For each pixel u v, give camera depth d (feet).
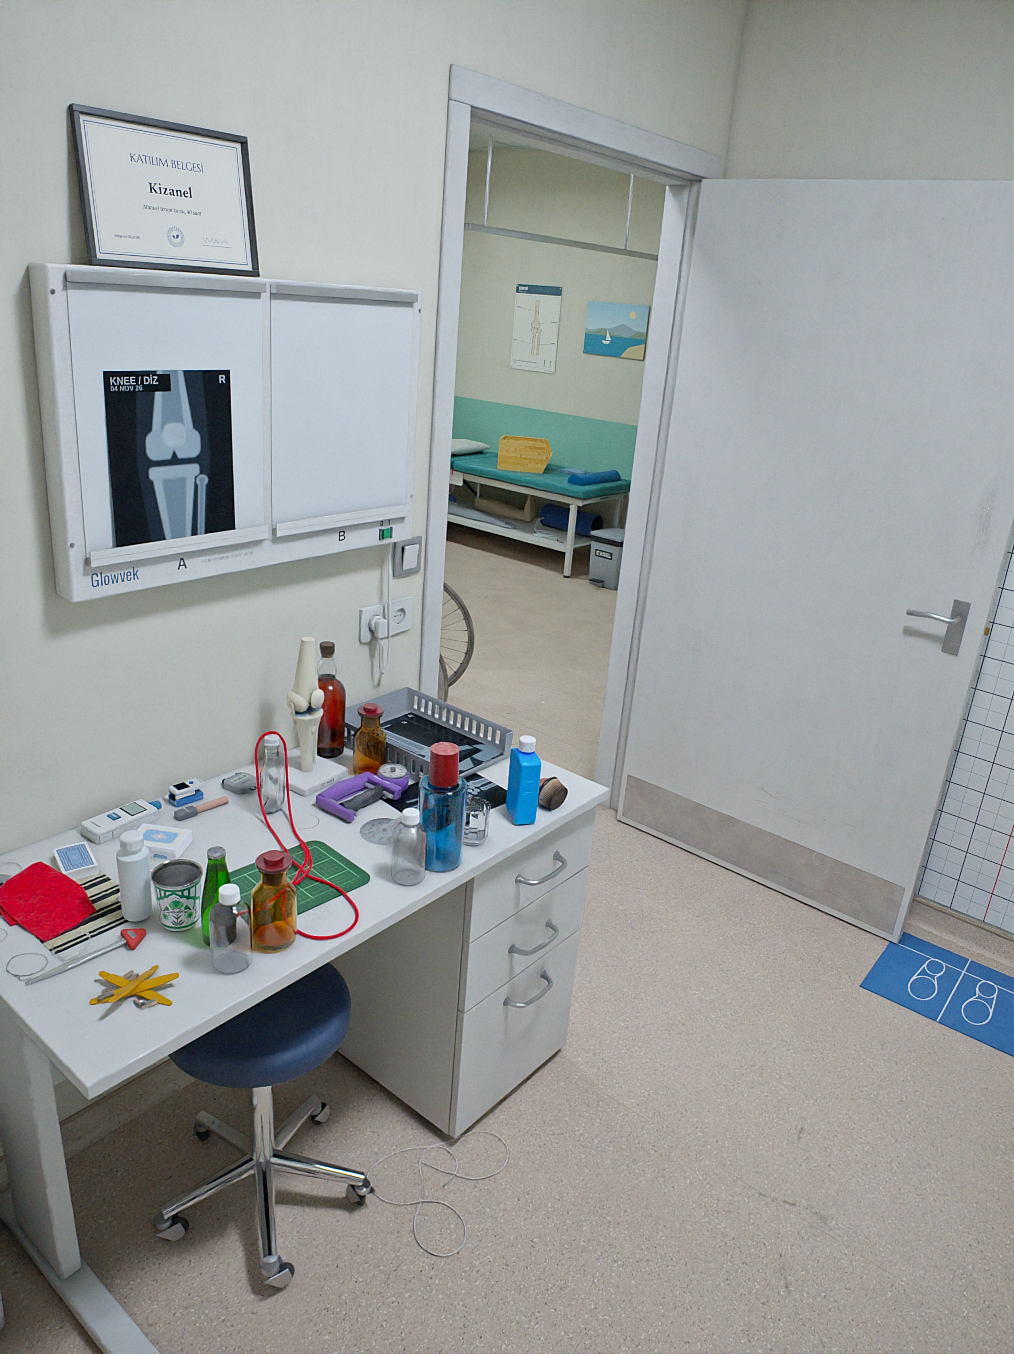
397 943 6.607
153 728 6.063
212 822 6.003
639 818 11.145
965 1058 8.014
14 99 4.396
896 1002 8.626
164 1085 7.019
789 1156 6.933
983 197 7.435
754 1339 5.620
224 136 5.216
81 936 4.863
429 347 6.943
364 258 6.257
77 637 5.477
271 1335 5.428
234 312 5.417
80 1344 5.272
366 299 6.125
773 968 8.987
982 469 7.932
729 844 10.433
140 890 4.930
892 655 8.800
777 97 8.780
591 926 9.396
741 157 9.133
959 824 9.311
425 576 7.604
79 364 4.823
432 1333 5.521
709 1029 8.146
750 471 9.263
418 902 5.436
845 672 9.131
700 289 9.139
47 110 4.522
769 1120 7.244
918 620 8.572
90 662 5.587
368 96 5.902
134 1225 6.005
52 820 5.689
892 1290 5.972
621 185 20.612
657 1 7.750
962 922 9.529
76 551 5.115
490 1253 6.039
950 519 8.191
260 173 5.498
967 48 7.711
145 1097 6.904
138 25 4.722
